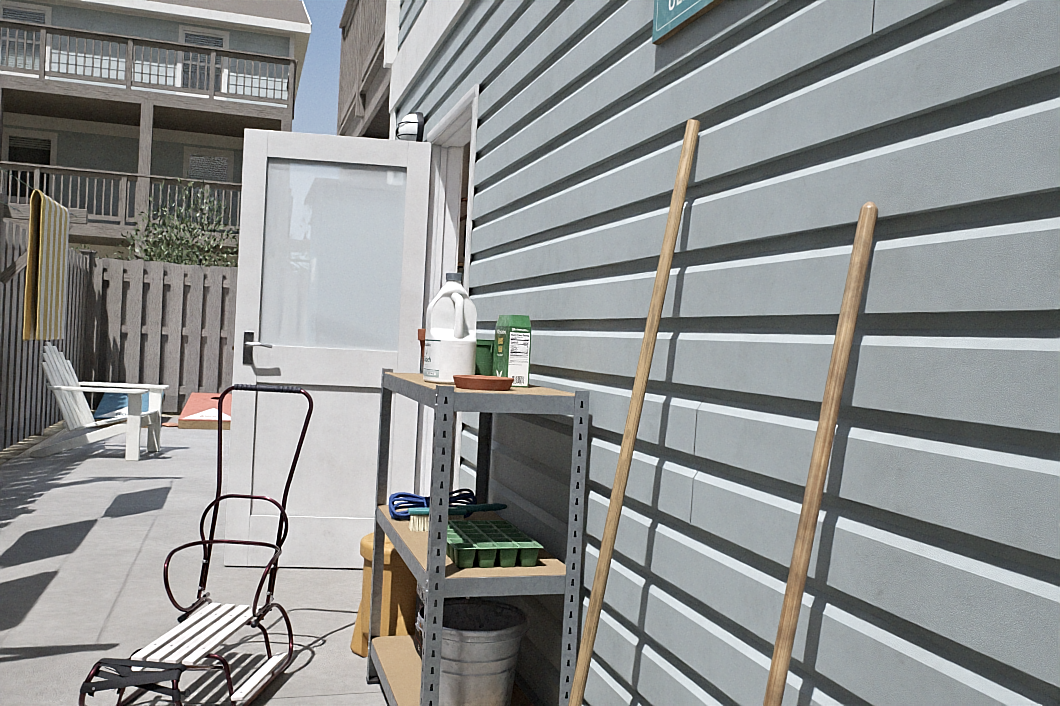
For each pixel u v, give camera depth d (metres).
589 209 2.285
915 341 1.162
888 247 1.214
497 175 3.224
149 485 6.227
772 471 1.449
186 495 5.935
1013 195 1.023
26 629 3.252
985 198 1.054
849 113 1.303
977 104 1.095
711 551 1.637
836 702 1.286
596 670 2.112
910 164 1.179
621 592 1.992
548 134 2.631
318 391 4.272
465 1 3.689
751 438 1.514
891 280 1.203
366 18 7.174
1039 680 0.975
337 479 4.290
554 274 2.576
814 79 1.418
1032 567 0.990
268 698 2.761
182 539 4.724
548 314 2.557
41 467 6.736
